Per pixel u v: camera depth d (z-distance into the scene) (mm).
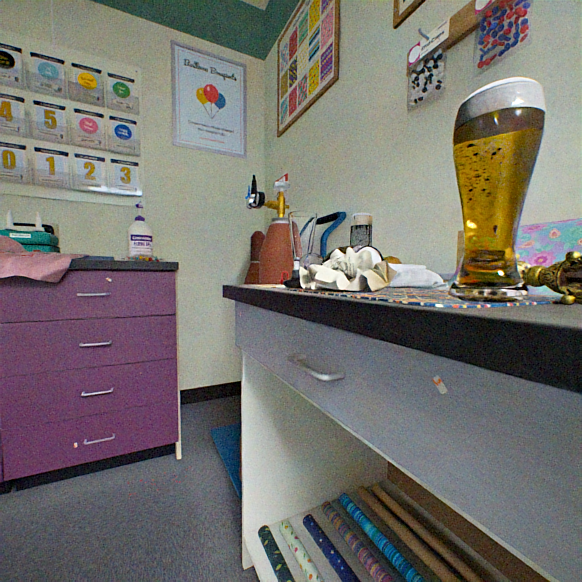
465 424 233
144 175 1746
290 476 899
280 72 1781
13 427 1076
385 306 265
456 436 240
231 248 2003
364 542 822
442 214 869
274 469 873
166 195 1805
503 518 210
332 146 1345
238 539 950
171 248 1839
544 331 161
